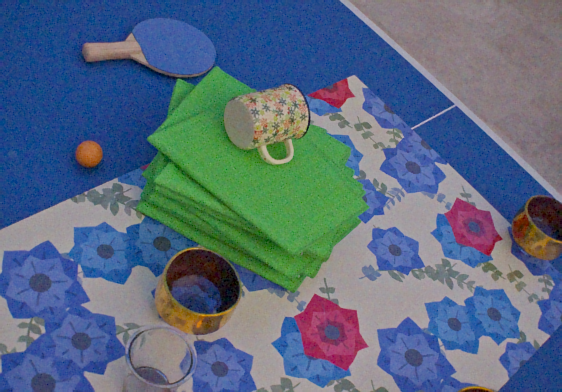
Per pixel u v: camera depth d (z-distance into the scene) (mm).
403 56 1625
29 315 986
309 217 1097
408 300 1207
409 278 1236
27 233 1063
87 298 1031
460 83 3001
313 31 1579
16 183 1113
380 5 3172
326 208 1128
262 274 1138
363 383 1085
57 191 1128
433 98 1566
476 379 1150
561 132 3023
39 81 1254
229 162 1109
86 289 1039
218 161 1099
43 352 961
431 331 1182
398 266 1245
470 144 1510
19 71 1254
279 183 1117
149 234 1130
